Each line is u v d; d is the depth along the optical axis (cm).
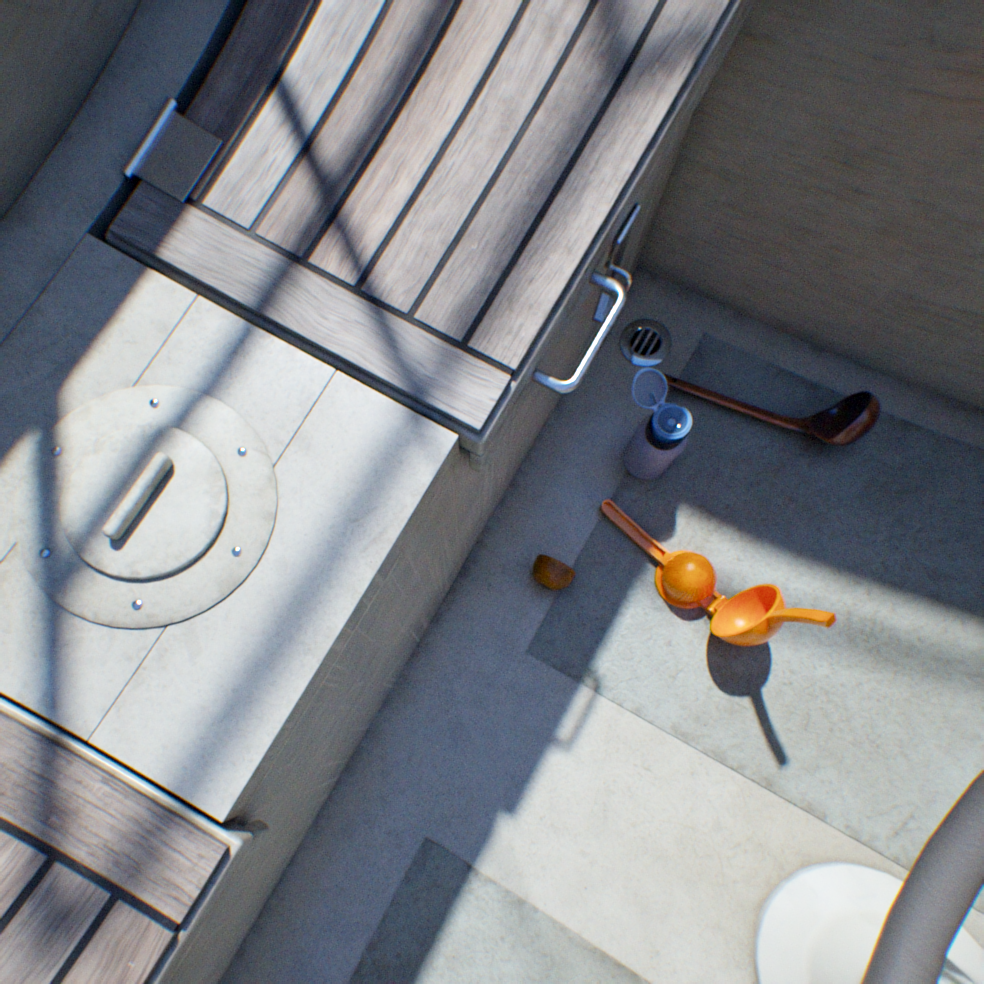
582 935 82.3
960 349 87.9
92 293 54.1
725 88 74.1
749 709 87.0
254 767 46.5
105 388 52.5
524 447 88.3
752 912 82.5
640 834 84.4
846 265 84.3
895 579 90.0
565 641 89.3
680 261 95.7
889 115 70.4
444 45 57.7
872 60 67.8
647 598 90.3
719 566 90.9
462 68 57.3
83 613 48.6
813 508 92.2
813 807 84.6
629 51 57.0
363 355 52.5
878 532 91.3
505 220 54.5
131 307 53.9
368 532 49.7
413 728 87.6
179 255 54.5
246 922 77.2
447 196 55.1
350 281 53.8
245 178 55.8
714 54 59.2
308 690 48.6
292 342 53.9
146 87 57.5
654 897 83.0
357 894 83.8
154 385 52.3
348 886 84.0
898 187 74.9
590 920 82.6
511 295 53.2
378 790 86.2
